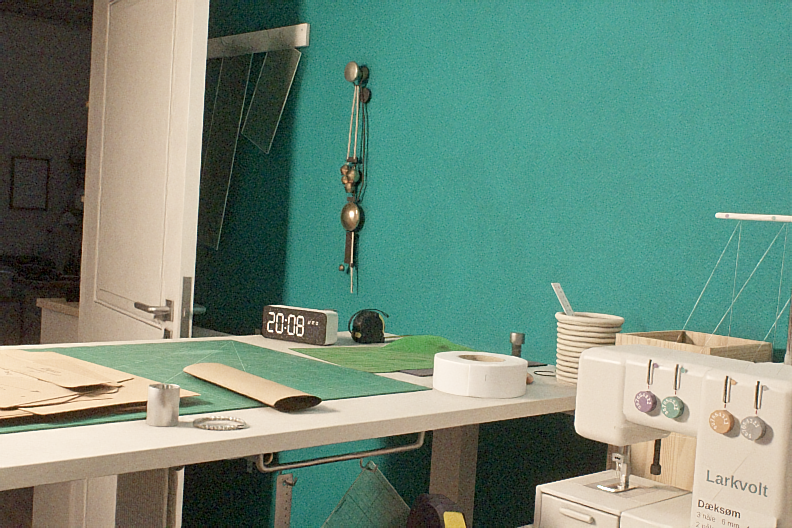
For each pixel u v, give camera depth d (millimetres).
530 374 1792
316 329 2097
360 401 1506
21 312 6403
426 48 2381
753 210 1766
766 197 1749
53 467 1062
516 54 2174
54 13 6625
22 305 6393
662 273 1900
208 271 3078
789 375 1250
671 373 1333
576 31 2056
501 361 1655
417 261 2395
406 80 2431
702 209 1840
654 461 1460
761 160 1756
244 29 2949
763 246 1752
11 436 1156
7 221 6762
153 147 2672
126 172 2885
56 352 1769
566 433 2062
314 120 2697
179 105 2490
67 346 1866
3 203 6734
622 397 1388
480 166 2248
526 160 2150
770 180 1744
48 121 6899
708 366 1308
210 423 1291
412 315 2406
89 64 7067
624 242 1964
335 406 1455
